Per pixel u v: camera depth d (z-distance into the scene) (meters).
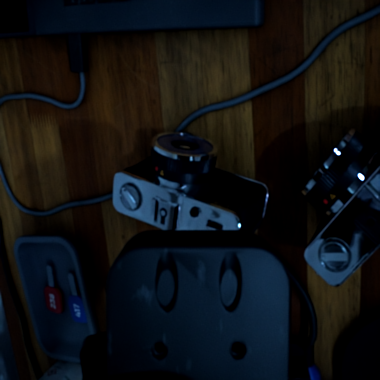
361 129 0.320
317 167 0.342
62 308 0.525
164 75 0.385
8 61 0.469
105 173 0.446
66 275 0.511
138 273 0.111
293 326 0.390
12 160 0.507
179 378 0.113
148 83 0.394
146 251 0.111
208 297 0.111
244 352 0.113
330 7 0.308
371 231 0.270
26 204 0.516
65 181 0.475
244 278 0.111
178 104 0.386
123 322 0.112
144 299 0.111
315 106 0.331
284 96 0.340
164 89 0.388
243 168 0.372
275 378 0.112
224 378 0.112
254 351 0.112
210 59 0.361
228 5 0.326
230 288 0.113
